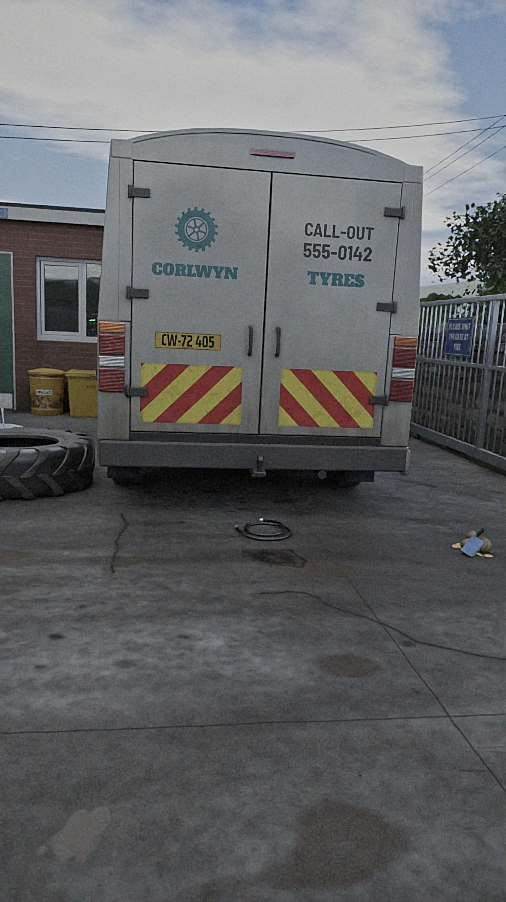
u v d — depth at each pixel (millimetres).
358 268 3906
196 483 5037
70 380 8204
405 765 1815
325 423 4065
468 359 6971
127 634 2510
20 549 3388
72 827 1534
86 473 4670
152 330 3811
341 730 1964
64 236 8379
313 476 5491
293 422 4036
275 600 2898
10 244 8309
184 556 3402
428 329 8245
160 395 3890
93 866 1427
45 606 2723
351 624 2693
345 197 3814
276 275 3847
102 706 2028
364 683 2237
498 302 6030
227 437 4003
